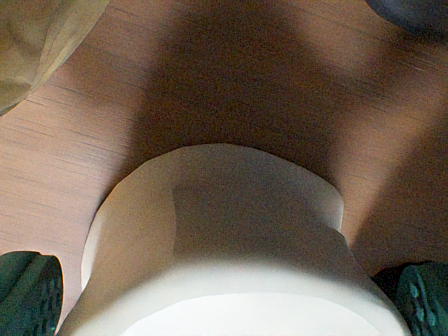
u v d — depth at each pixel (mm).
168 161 130
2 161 136
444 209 154
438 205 153
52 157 137
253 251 73
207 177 118
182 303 70
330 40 134
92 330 73
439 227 156
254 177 122
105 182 141
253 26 131
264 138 141
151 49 130
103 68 131
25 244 145
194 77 134
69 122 134
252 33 131
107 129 136
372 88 139
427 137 146
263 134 141
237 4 129
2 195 139
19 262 91
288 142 142
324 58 135
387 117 142
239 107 137
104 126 136
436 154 148
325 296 75
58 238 145
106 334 72
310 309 75
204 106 136
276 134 141
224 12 129
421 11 118
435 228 156
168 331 72
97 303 76
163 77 133
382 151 146
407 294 98
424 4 117
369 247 156
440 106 143
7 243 144
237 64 134
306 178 136
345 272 82
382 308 84
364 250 156
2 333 74
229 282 70
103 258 106
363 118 142
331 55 135
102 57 130
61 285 102
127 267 83
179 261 72
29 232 144
